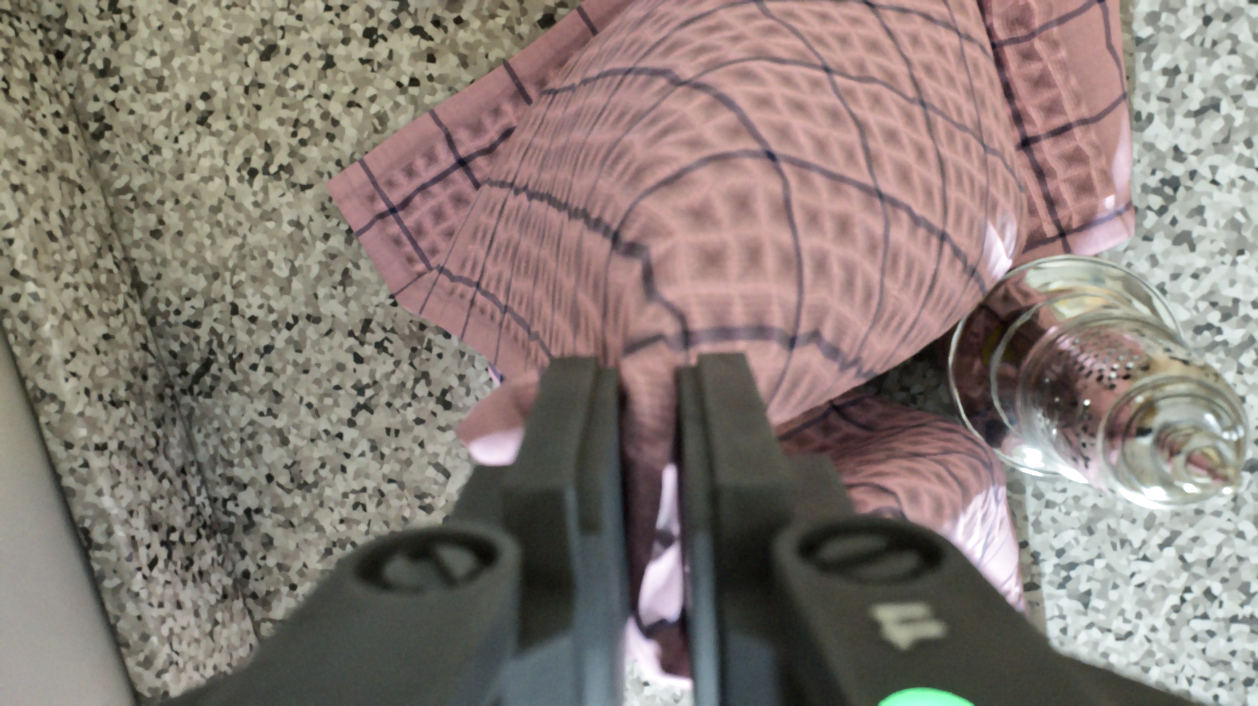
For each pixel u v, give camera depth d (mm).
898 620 57
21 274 317
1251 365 309
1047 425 221
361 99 342
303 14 341
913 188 182
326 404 361
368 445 360
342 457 363
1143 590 324
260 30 344
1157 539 321
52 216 333
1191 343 311
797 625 60
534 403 91
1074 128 294
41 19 355
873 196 167
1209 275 307
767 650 66
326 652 56
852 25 207
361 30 339
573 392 94
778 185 146
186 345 366
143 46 352
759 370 128
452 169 337
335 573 66
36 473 322
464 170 337
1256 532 316
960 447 221
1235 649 322
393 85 340
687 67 179
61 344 321
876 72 196
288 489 368
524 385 125
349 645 57
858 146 172
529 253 241
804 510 86
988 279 233
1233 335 309
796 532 69
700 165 143
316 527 368
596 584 75
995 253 229
